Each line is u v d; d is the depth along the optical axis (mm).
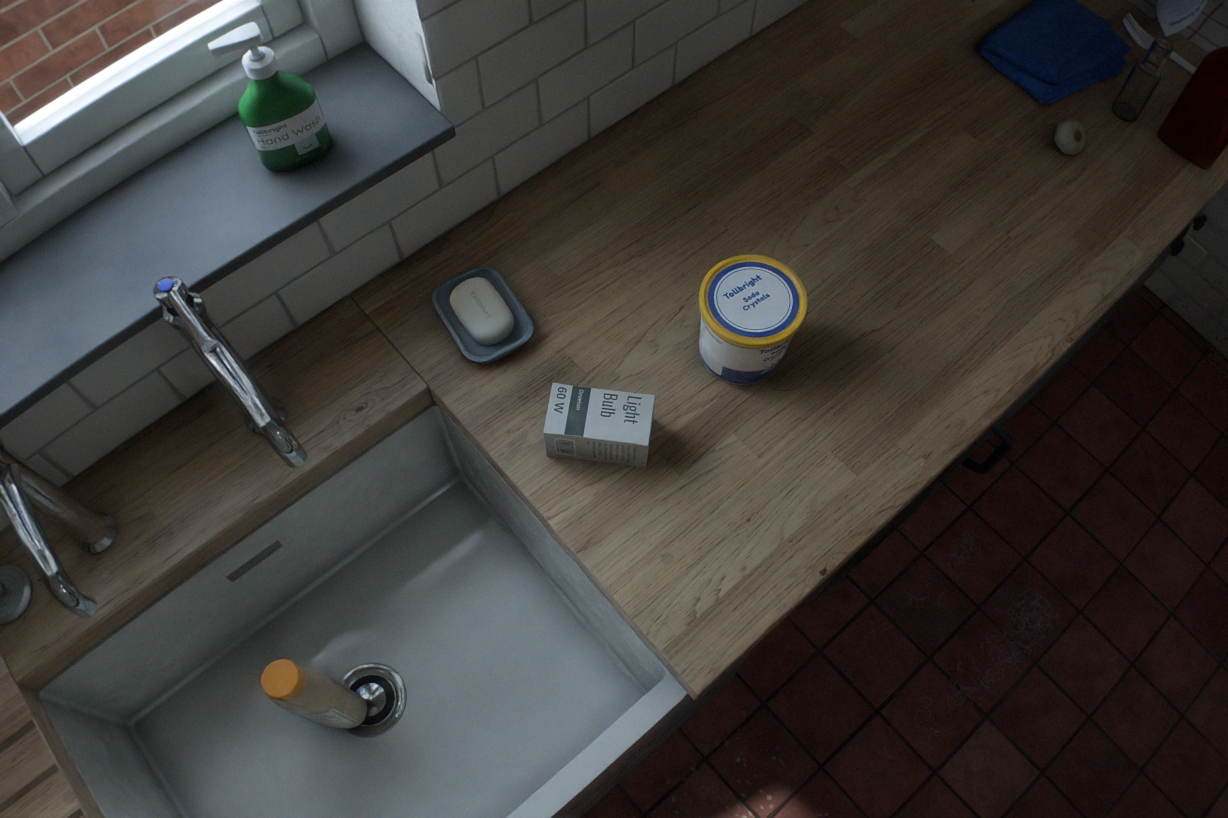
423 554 1202
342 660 1138
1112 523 1903
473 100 998
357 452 1035
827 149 1197
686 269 1109
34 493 818
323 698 960
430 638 1151
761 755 1699
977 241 1126
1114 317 2143
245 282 959
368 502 1131
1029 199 1158
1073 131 1168
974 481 1951
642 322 1074
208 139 965
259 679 1127
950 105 1234
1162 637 1784
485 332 1031
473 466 1138
